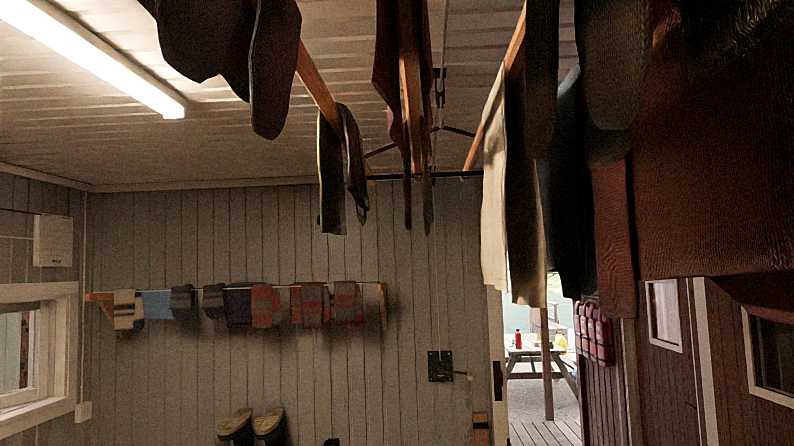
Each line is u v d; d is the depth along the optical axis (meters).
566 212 0.754
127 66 1.175
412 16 0.499
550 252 0.880
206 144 1.967
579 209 0.746
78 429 2.526
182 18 0.290
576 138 0.746
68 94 1.396
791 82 0.313
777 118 0.325
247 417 2.381
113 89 1.370
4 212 2.131
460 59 1.250
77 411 2.502
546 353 6.251
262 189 2.675
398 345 2.568
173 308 2.340
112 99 1.445
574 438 5.536
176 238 2.672
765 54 0.331
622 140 0.343
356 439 2.534
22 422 2.175
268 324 2.317
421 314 2.568
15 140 1.827
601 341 4.159
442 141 2.044
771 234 0.331
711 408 2.557
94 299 2.398
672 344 3.294
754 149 0.342
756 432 2.160
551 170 0.872
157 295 2.524
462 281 2.570
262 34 0.423
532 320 11.854
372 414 2.540
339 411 2.550
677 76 0.441
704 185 0.408
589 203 0.854
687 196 0.433
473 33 1.114
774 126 0.327
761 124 0.336
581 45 0.418
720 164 0.386
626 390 3.896
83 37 1.024
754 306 0.444
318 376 2.571
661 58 0.469
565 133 0.746
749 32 0.233
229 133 1.832
